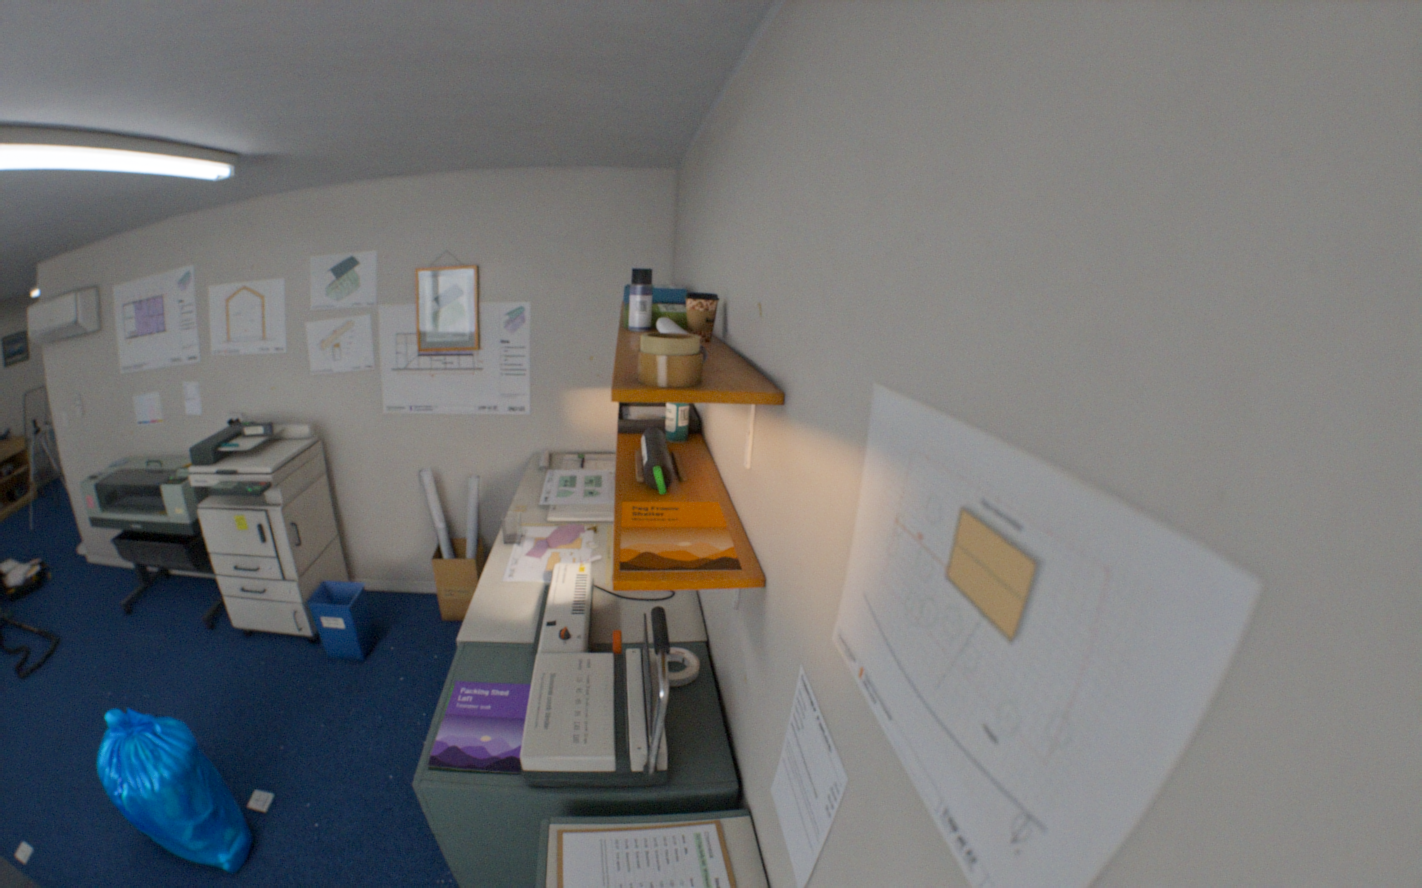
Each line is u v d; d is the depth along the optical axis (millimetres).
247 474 2185
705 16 845
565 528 2190
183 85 685
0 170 496
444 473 2989
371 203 2422
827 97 628
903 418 488
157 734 1168
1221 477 180
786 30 775
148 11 365
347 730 2081
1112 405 248
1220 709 166
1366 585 104
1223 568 175
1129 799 206
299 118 1179
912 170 443
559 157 2279
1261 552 157
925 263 438
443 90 1201
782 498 880
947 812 368
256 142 1292
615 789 1069
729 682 1297
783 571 869
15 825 748
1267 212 139
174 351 2433
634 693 1210
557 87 1278
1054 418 296
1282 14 91
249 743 1838
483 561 3128
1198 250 181
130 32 388
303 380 2673
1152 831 186
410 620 2932
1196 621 188
